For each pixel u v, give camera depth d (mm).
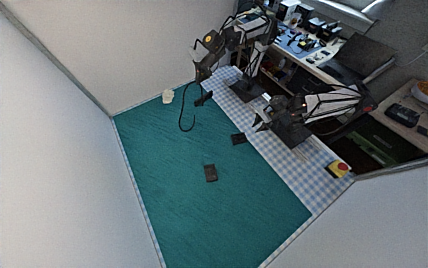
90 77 791
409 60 1264
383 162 1440
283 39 1542
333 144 1788
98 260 352
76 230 338
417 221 365
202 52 1064
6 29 472
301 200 740
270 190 766
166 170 829
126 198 646
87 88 823
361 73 1236
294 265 514
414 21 1157
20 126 340
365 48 1180
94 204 437
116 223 489
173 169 831
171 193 767
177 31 860
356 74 1239
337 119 1969
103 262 362
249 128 958
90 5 598
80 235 341
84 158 508
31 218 266
